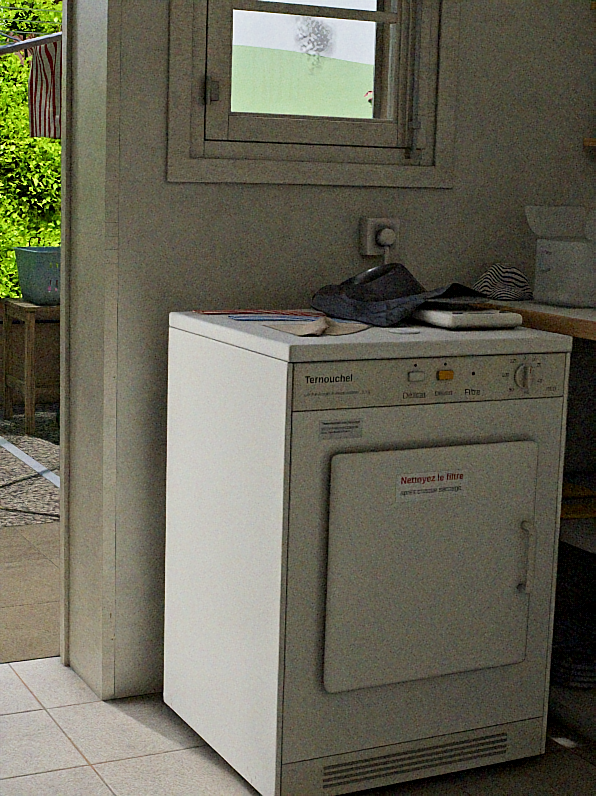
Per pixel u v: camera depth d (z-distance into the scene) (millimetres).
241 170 2914
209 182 2899
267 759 2464
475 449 2483
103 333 2847
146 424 2920
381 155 3073
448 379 2470
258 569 2461
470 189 3191
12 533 4296
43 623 3457
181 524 2784
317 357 2338
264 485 2423
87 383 2956
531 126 3241
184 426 2746
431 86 3103
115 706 2942
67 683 3064
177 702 2850
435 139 3121
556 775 2661
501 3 3152
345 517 2379
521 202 3261
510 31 3174
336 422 2380
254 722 2507
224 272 2946
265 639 2448
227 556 2583
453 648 2527
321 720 2462
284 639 2403
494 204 3228
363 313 2694
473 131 3171
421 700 2555
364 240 3059
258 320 2664
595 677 2950
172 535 2832
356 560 2403
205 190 2898
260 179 2937
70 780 2576
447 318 2594
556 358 2572
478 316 2615
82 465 3013
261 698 2475
